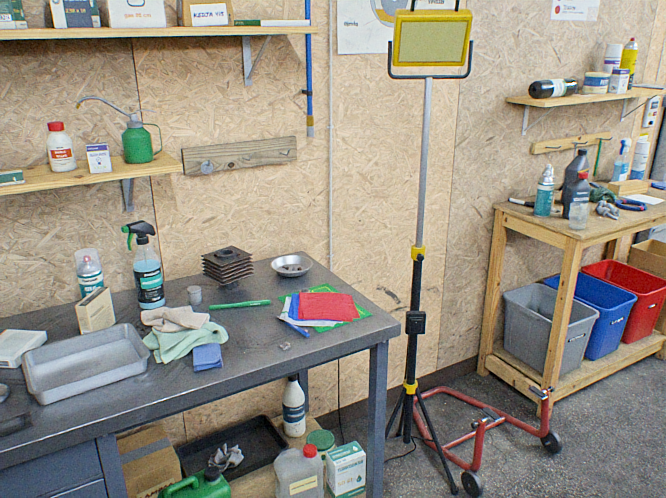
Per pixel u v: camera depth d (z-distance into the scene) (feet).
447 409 8.143
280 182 6.024
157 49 4.935
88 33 3.938
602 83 7.529
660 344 9.172
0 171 4.541
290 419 6.571
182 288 5.550
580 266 9.586
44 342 4.618
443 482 6.848
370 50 6.031
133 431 6.130
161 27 4.193
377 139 6.489
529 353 8.265
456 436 7.610
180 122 5.256
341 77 5.972
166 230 5.545
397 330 4.896
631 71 7.821
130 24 4.251
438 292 7.933
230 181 5.721
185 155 5.315
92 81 4.755
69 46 4.579
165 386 4.050
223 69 5.295
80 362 4.319
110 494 4.048
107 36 4.006
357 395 7.791
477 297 8.424
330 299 5.181
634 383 8.693
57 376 4.148
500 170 7.739
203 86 5.253
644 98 8.903
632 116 8.899
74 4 4.095
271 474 6.139
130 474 5.466
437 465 7.113
